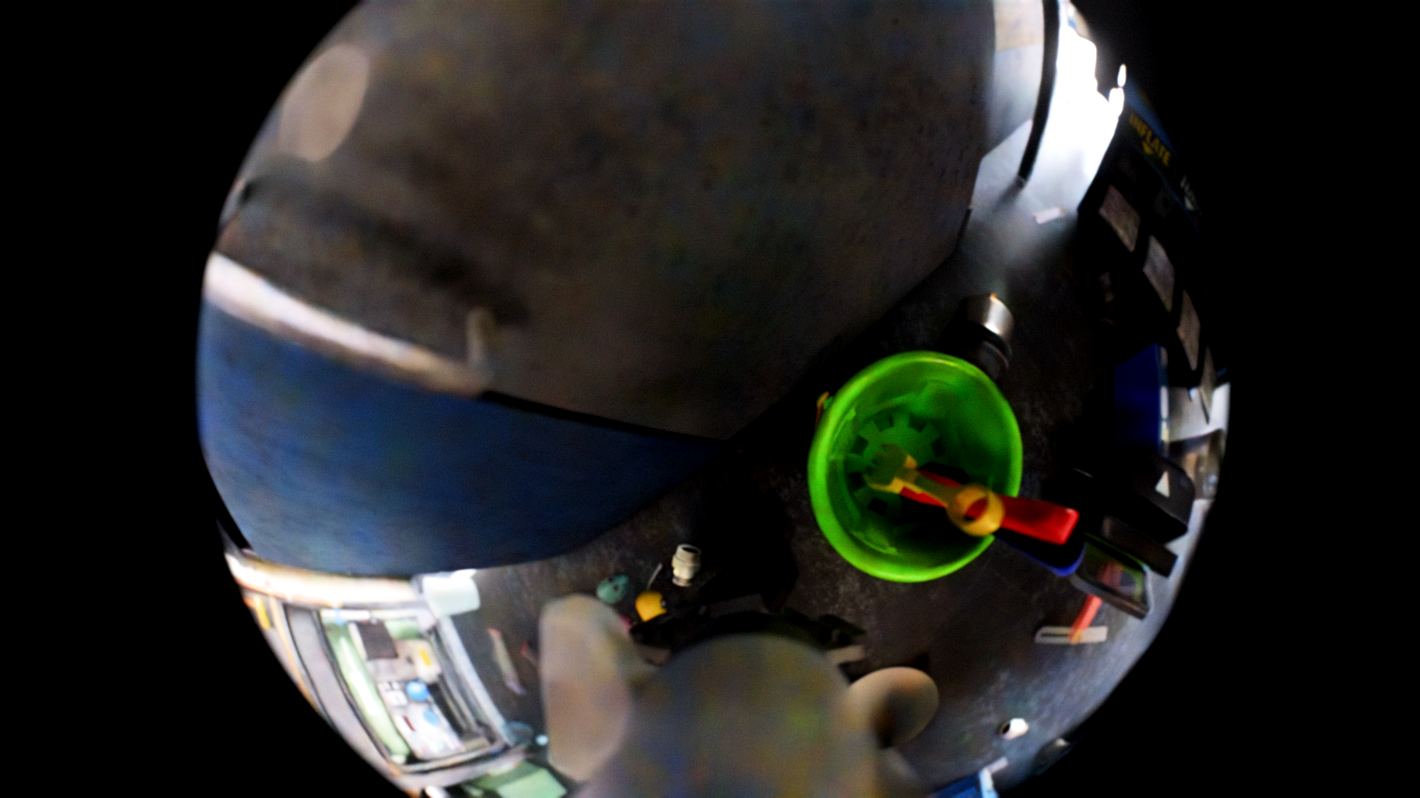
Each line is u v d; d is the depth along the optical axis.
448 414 0.121
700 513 0.423
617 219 0.103
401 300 0.072
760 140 0.102
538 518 0.281
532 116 0.059
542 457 0.198
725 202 0.120
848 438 0.310
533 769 0.330
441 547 0.216
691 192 0.109
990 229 0.336
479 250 0.080
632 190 0.096
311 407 0.059
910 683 0.226
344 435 0.080
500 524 0.246
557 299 0.115
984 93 0.109
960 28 0.059
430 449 0.127
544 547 0.380
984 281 0.332
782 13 0.056
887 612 0.289
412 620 0.654
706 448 0.376
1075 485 0.212
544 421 0.169
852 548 0.211
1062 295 0.266
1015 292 0.307
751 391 0.305
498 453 0.166
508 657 0.490
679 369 0.206
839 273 0.216
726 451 0.431
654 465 0.328
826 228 0.167
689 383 0.227
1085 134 0.205
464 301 0.090
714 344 0.204
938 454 0.318
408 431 0.109
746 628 0.096
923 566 0.186
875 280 0.260
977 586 0.247
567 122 0.066
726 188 0.115
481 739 0.462
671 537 0.430
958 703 0.181
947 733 0.158
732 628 0.098
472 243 0.077
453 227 0.069
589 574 0.469
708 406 0.278
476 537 0.240
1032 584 0.205
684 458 0.362
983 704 0.156
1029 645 0.165
